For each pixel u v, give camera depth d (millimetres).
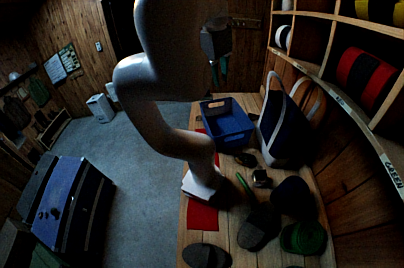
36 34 793
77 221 669
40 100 1570
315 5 197
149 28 92
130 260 798
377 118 97
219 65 1899
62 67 1526
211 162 334
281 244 314
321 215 312
